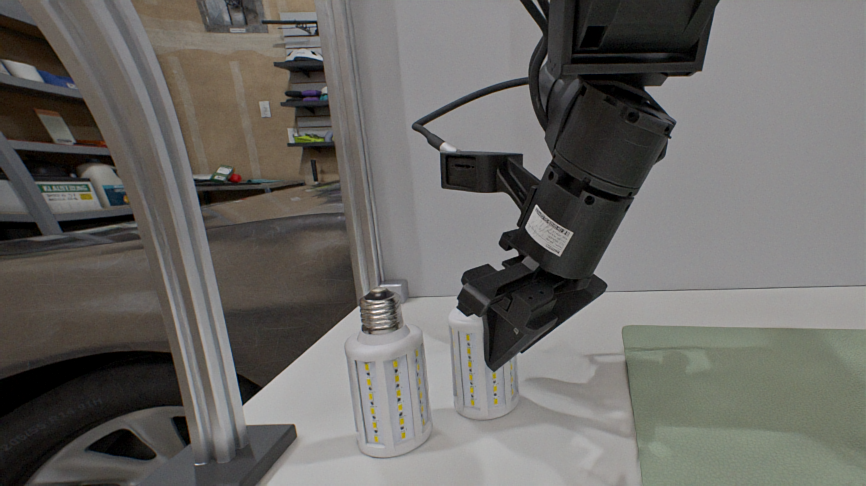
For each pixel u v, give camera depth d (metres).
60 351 0.928
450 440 0.325
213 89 3.515
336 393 0.393
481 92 0.343
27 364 0.932
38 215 2.799
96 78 0.244
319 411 0.368
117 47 0.240
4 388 1.049
